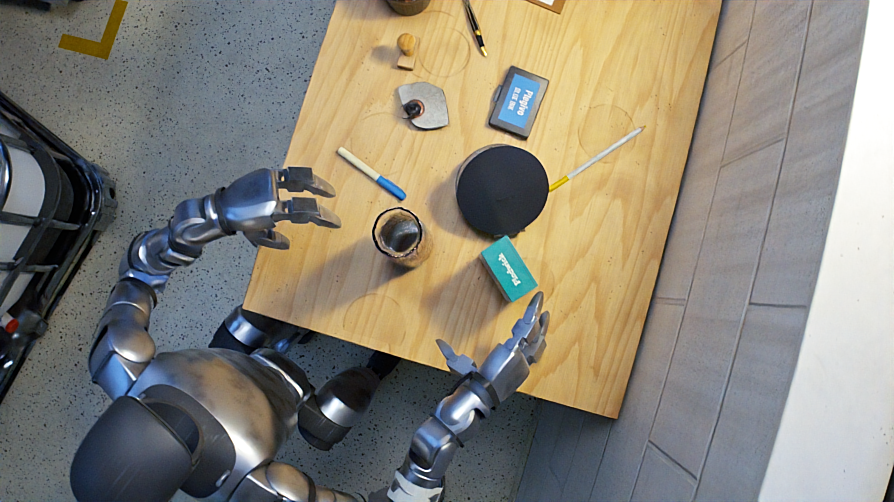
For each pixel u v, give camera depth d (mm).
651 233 1072
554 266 1068
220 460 778
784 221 672
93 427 616
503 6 1086
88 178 1827
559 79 1082
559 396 1059
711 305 816
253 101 1940
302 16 1954
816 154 635
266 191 838
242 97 1940
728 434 664
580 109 1080
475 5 1086
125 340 805
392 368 1893
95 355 807
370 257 1065
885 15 580
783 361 594
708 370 767
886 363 565
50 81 1936
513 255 932
